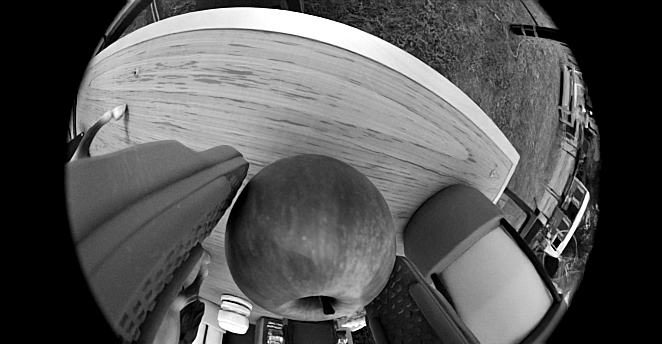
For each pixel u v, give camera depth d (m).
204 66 0.059
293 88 0.073
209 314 0.167
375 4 0.521
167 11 0.286
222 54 0.059
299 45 0.063
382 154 0.094
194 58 0.055
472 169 0.108
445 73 0.706
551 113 0.795
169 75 0.055
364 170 0.098
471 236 0.071
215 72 0.062
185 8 0.339
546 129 0.897
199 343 0.111
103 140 0.050
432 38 0.602
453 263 0.074
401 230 0.128
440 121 0.087
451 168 0.104
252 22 0.053
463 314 0.050
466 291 0.057
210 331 0.145
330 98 0.077
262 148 0.086
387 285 0.061
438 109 0.084
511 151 0.103
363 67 0.071
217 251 0.123
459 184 0.109
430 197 0.115
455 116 0.086
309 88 0.074
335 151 0.091
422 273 0.090
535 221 0.302
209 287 0.162
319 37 0.062
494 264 0.053
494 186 0.122
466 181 0.113
